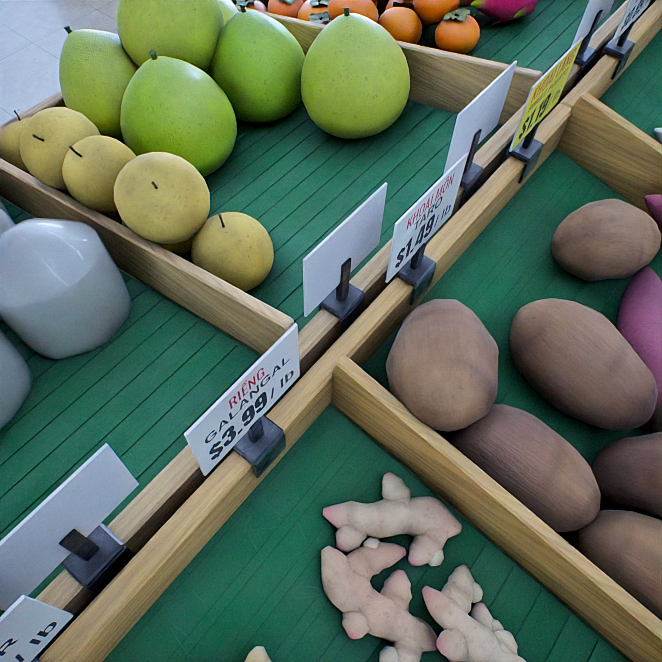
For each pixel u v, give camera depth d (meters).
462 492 0.506
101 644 0.420
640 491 0.507
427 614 0.497
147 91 0.704
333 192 0.745
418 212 0.487
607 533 0.495
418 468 0.533
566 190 0.728
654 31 0.869
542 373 0.554
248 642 0.464
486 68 0.748
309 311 0.502
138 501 0.451
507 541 0.515
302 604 0.482
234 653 0.458
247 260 0.604
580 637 0.513
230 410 0.398
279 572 0.489
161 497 0.453
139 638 0.451
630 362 0.537
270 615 0.475
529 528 0.470
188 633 0.459
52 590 0.417
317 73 0.735
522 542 0.496
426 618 0.496
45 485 0.530
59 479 0.533
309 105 0.768
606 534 0.495
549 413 0.598
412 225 0.493
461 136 0.568
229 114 0.757
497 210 0.683
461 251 0.651
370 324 0.542
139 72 0.714
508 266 0.665
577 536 0.520
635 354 0.551
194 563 0.480
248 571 0.484
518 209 0.702
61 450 0.553
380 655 0.464
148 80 0.704
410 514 0.505
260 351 0.593
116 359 0.614
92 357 0.620
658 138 0.783
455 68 0.777
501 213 0.695
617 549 0.485
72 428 0.566
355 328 0.539
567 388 0.542
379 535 0.498
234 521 0.499
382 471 0.540
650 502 0.504
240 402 0.404
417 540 0.504
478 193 0.635
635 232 0.618
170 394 0.577
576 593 0.496
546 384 0.555
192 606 0.467
